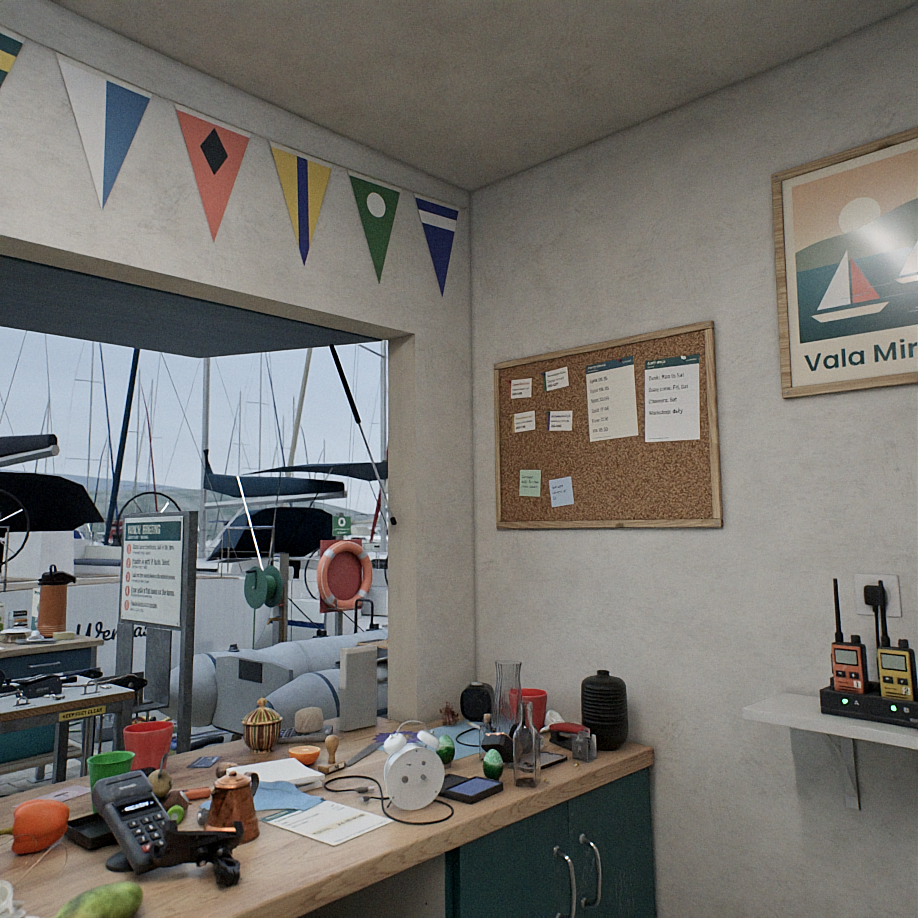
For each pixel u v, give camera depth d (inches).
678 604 78.22
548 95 79.51
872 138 69.24
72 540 393.97
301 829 57.62
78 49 67.24
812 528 70.16
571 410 88.04
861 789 66.35
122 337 110.71
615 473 83.62
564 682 86.70
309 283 82.16
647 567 80.78
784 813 70.28
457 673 93.08
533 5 66.11
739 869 72.65
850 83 70.87
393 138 87.74
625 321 84.58
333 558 322.90
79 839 56.09
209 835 50.76
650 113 83.23
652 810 78.71
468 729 85.25
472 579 96.23
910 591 64.76
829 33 70.94
